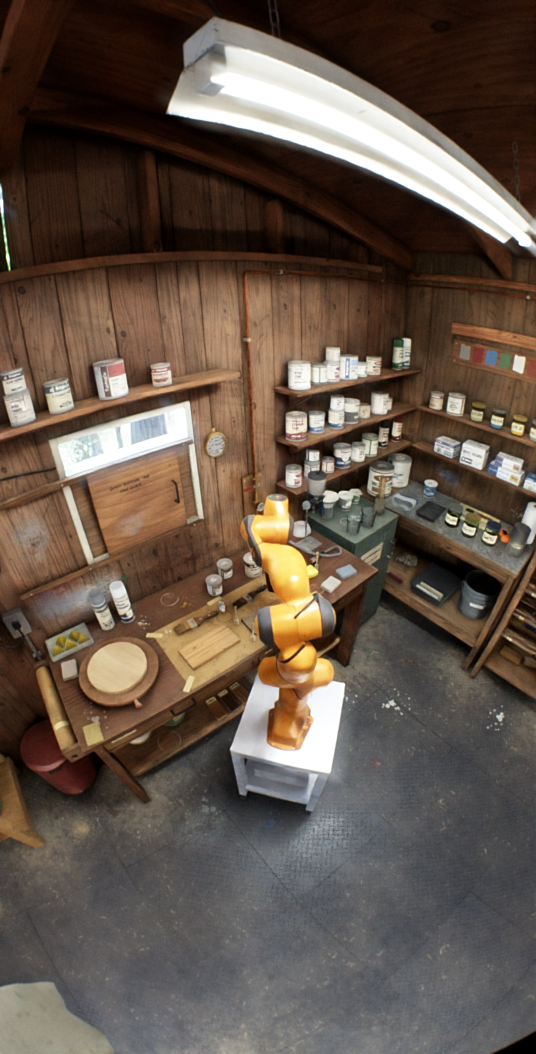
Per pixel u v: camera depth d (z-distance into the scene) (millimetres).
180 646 1521
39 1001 306
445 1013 462
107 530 1510
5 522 1240
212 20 167
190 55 215
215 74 222
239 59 219
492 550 1828
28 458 1207
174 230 1218
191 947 951
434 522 2103
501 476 1878
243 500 1919
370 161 465
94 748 1129
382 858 1261
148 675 1353
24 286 951
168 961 882
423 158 460
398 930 927
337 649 2302
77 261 1011
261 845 1397
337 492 2418
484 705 1885
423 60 404
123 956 882
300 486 1974
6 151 617
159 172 1061
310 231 1557
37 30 209
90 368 1211
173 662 1450
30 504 1277
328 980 770
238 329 1493
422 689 2074
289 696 1206
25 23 180
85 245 1066
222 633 1552
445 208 1188
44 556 1393
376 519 2175
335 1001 667
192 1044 490
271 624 926
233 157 1066
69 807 1540
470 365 1893
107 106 738
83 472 1351
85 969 789
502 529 1909
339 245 1693
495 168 758
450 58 361
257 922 1059
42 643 1538
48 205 920
